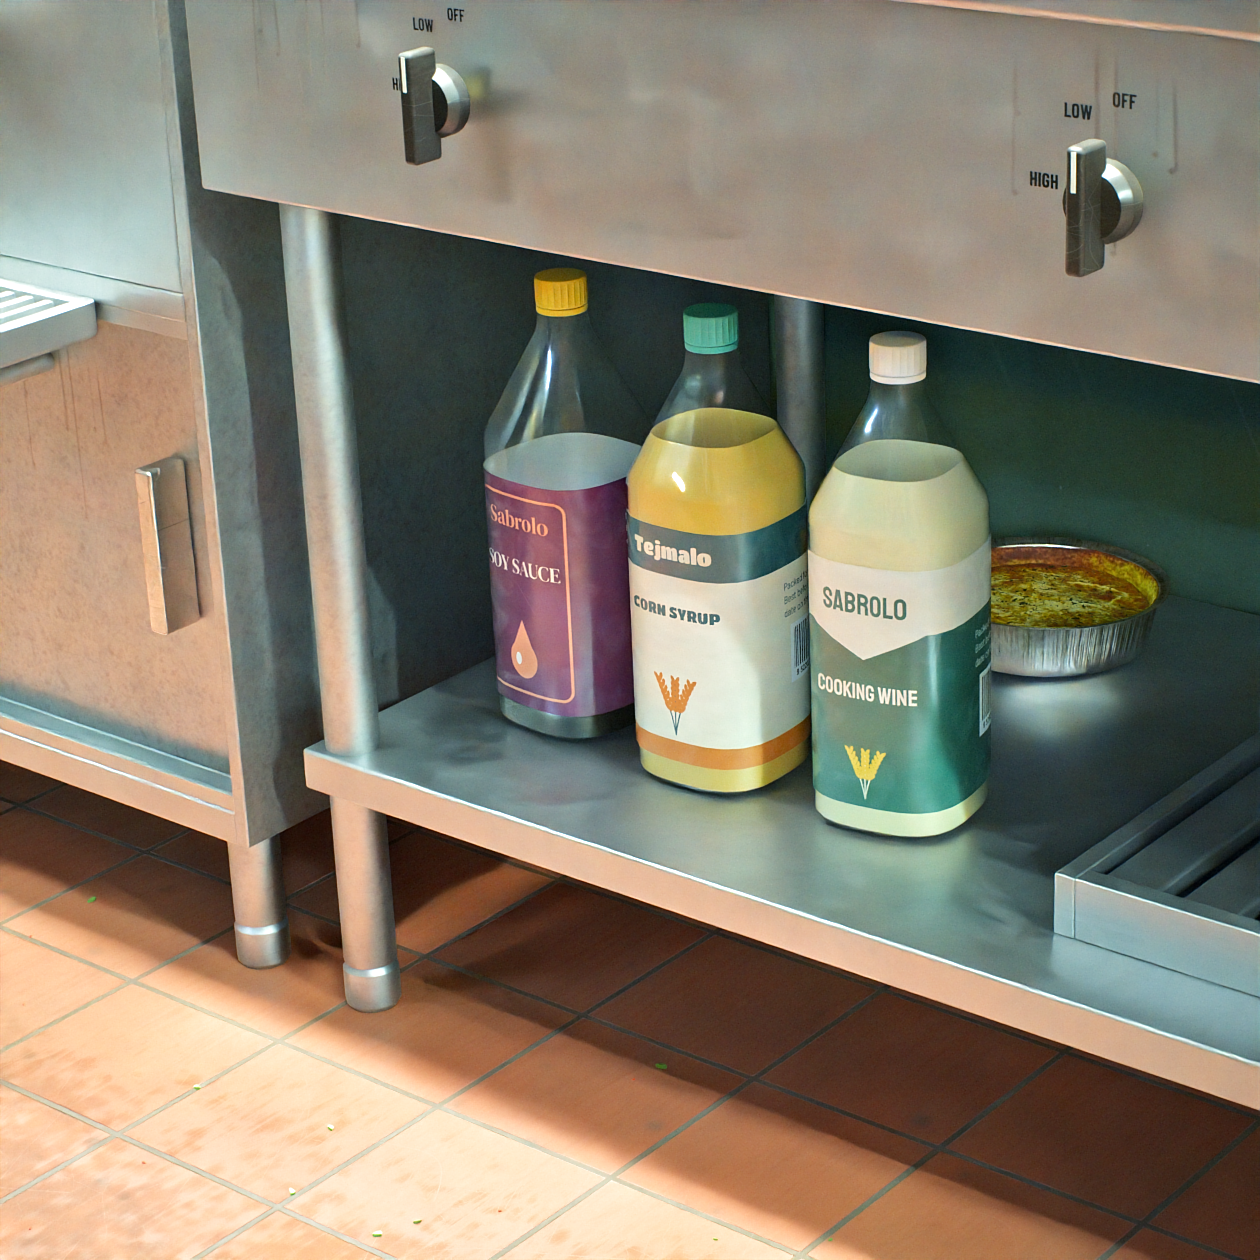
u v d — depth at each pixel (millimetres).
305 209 2002
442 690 2244
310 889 2406
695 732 2047
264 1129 2085
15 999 2264
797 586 2041
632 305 2405
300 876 2427
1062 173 1588
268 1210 1994
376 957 2207
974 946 1859
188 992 2263
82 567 2264
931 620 1928
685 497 1988
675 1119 2075
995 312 1642
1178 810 1932
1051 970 1828
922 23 1613
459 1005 2229
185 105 2007
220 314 2070
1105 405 2369
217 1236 1969
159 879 2432
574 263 2341
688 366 2476
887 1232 1942
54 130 2085
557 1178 2014
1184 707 2163
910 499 1910
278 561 2163
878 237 1674
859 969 1891
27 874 2450
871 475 1928
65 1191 2024
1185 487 2347
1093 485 2400
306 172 1939
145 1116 2106
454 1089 2122
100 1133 2089
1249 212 1527
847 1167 2012
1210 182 1535
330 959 2300
